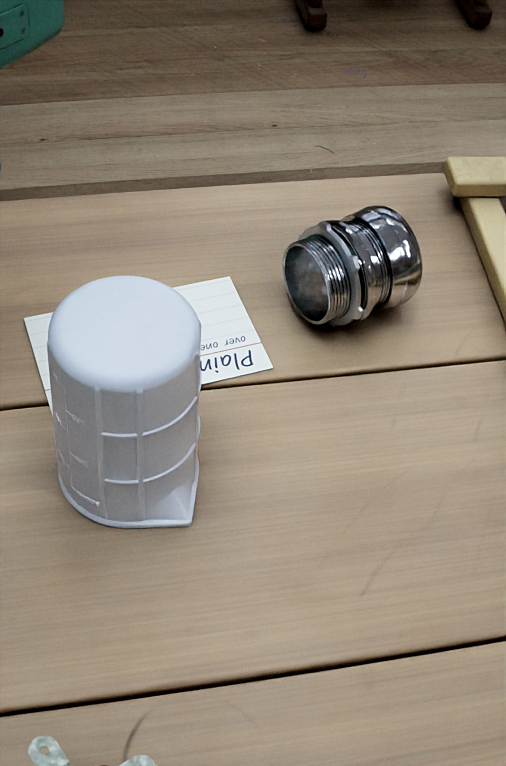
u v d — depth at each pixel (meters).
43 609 0.468
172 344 0.433
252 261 0.625
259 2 2.225
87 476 0.474
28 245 0.619
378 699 0.454
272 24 2.170
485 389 0.575
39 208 0.641
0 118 1.889
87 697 0.444
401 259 0.565
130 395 0.424
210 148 1.878
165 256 0.622
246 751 0.434
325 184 0.678
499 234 0.636
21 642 0.457
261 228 0.645
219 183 1.816
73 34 2.088
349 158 1.892
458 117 2.007
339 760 0.435
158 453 0.461
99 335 0.433
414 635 0.475
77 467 0.474
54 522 0.498
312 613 0.479
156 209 0.648
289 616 0.477
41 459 0.521
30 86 1.960
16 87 1.955
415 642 0.473
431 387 0.573
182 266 0.618
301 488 0.523
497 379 0.581
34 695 0.442
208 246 0.630
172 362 0.427
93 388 0.422
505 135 1.983
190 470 0.499
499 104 2.049
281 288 0.612
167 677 0.452
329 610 0.480
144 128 1.901
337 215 0.659
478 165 0.656
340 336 0.592
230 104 1.970
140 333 0.435
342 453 0.539
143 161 1.839
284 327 0.593
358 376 0.574
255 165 1.857
